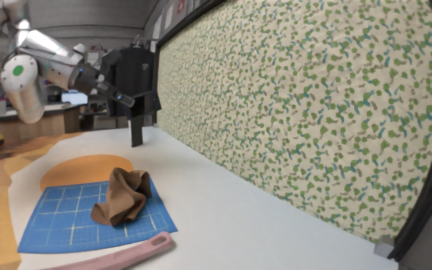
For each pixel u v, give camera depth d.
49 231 0.132
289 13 0.262
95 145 0.568
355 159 0.206
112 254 0.140
